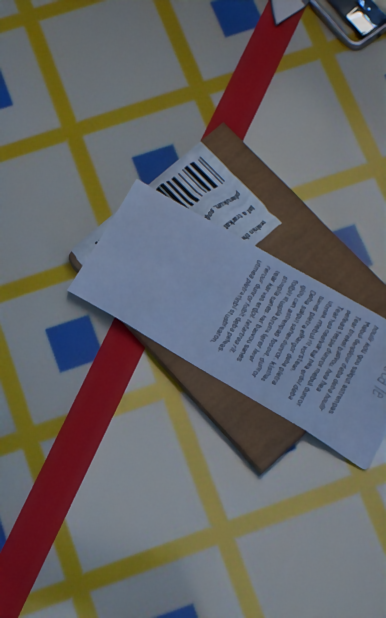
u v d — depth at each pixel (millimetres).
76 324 590
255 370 577
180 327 585
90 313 592
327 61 639
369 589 547
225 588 547
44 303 594
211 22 648
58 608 545
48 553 553
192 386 575
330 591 547
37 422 574
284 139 624
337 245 599
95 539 555
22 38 645
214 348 581
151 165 619
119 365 583
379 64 639
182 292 591
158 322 585
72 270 600
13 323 591
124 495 562
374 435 570
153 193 608
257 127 626
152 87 635
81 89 634
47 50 643
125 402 577
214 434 572
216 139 619
